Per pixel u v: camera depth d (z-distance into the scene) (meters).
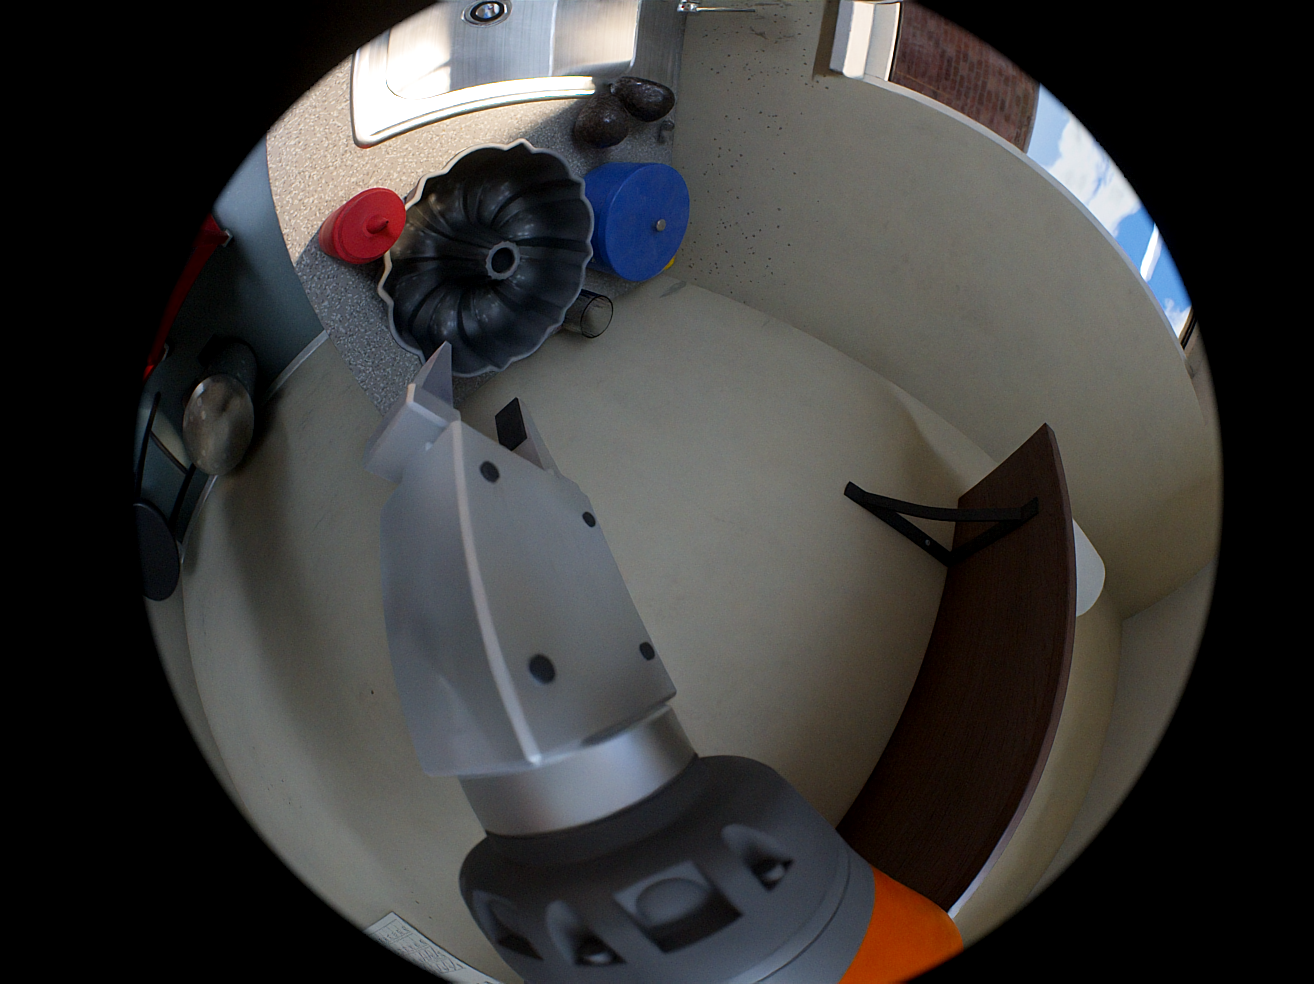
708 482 0.392
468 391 0.417
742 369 0.498
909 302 0.404
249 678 0.142
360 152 0.082
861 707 0.271
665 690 0.090
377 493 0.346
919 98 0.150
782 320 0.584
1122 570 0.265
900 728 0.244
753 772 0.060
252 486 0.310
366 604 0.274
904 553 0.362
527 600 0.065
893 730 0.254
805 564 0.349
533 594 0.068
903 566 0.354
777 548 0.357
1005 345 0.328
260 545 0.263
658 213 0.388
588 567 0.099
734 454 0.415
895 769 0.202
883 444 0.449
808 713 0.270
